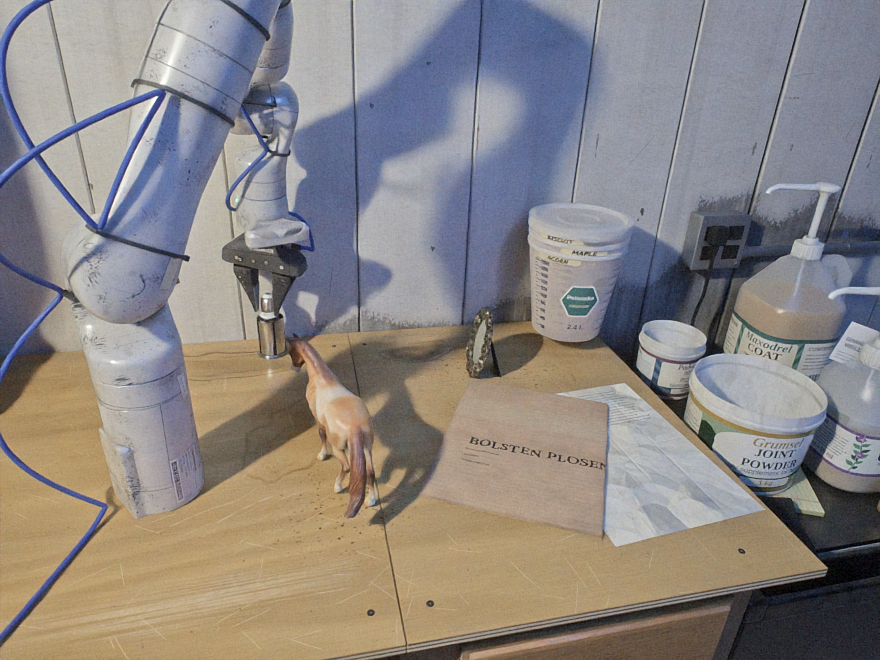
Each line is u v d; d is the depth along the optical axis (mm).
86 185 905
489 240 1090
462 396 915
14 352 594
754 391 969
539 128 1020
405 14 898
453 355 1041
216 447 792
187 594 588
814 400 882
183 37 518
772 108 1099
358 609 580
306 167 964
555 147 1040
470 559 640
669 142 1083
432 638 555
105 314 555
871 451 850
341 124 947
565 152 1048
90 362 605
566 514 698
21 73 826
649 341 1080
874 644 817
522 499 718
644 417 890
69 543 639
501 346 1077
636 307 1226
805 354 1044
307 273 1041
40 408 856
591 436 833
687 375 1078
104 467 749
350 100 935
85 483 722
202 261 992
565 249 941
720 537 681
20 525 659
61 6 804
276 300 957
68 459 760
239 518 680
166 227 557
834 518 840
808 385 897
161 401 630
